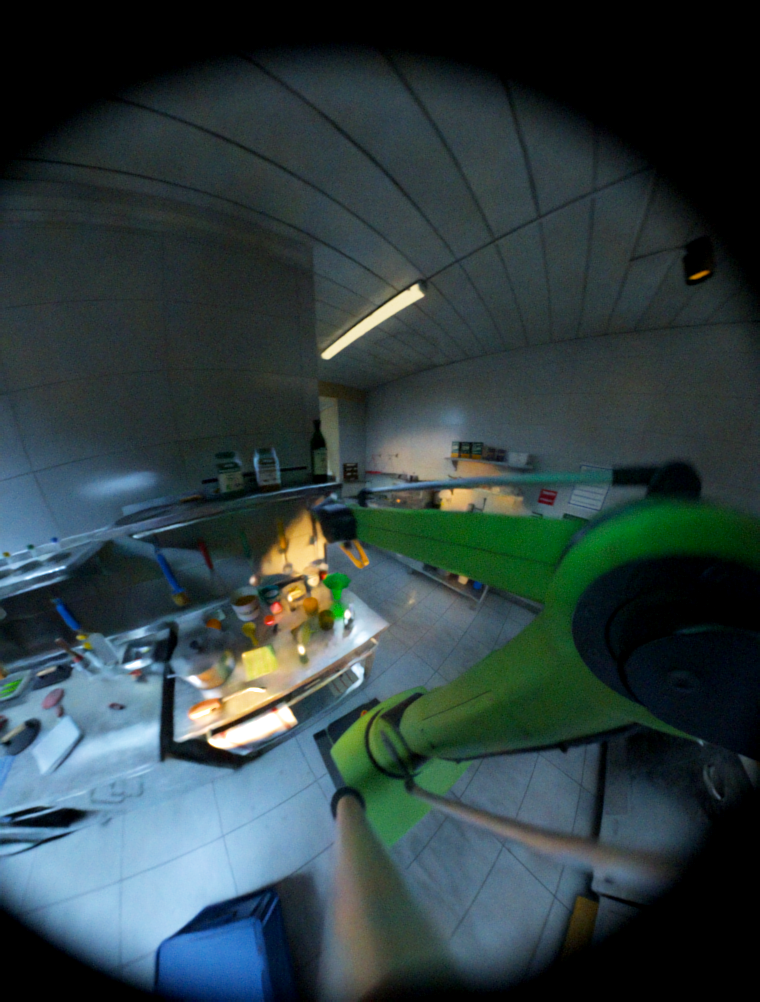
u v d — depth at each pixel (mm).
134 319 332
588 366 667
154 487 598
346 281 696
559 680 62
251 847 329
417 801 219
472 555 173
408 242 419
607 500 836
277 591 1025
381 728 293
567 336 667
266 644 735
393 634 1620
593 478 88
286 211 296
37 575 264
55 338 216
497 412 1429
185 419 580
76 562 358
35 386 234
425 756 217
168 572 561
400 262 537
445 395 1819
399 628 1677
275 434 808
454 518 188
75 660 443
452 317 897
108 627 596
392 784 261
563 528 92
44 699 282
